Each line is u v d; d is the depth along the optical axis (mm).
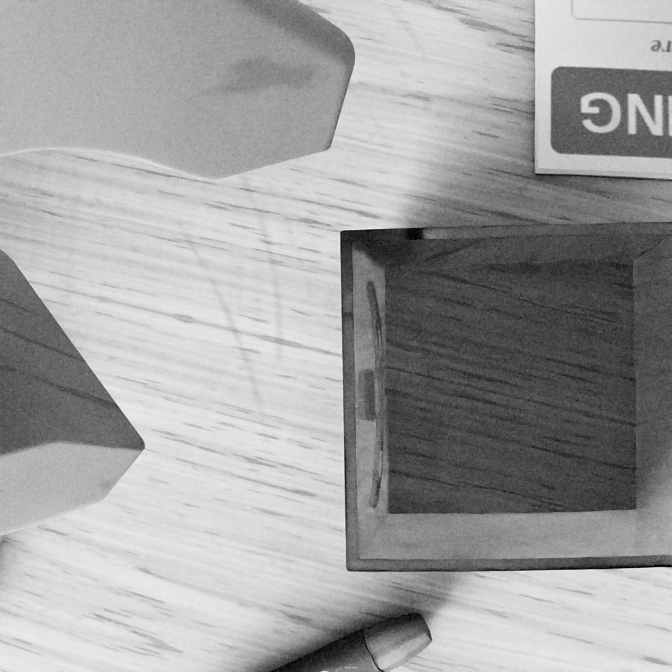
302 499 322
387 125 319
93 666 331
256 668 323
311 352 322
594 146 307
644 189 307
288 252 323
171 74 123
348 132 321
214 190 327
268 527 323
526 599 310
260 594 323
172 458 328
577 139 307
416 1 318
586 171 307
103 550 331
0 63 105
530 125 312
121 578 330
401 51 319
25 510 159
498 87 314
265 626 323
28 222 337
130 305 331
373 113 320
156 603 328
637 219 307
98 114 118
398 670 316
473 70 315
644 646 305
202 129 133
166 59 121
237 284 326
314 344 322
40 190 336
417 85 318
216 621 325
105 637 331
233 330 326
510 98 313
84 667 332
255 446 324
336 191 321
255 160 145
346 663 305
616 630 306
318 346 321
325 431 321
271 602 323
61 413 162
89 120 118
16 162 338
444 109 317
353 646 306
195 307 328
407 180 318
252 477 324
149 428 329
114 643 330
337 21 322
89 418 168
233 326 326
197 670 326
